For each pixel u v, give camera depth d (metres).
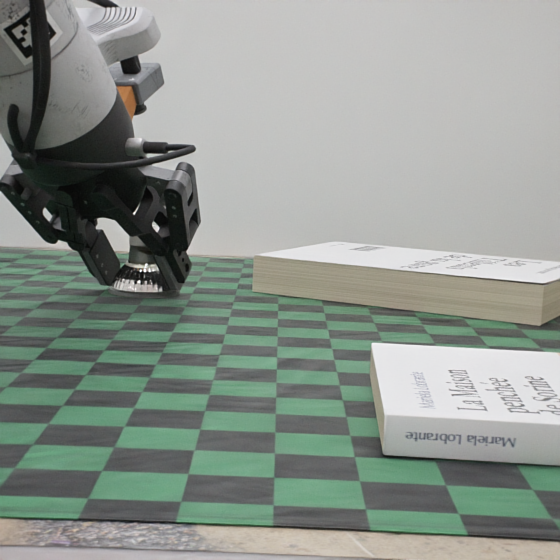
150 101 1.067
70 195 0.768
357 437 0.488
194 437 0.478
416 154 1.074
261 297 0.847
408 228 1.083
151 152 0.736
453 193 1.079
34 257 1.012
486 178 1.077
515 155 1.074
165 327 0.715
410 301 0.815
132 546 0.360
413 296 0.813
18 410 0.509
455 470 0.449
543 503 0.416
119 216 0.773
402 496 0.416
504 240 1.085
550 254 1.086
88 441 0.467
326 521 0.387
